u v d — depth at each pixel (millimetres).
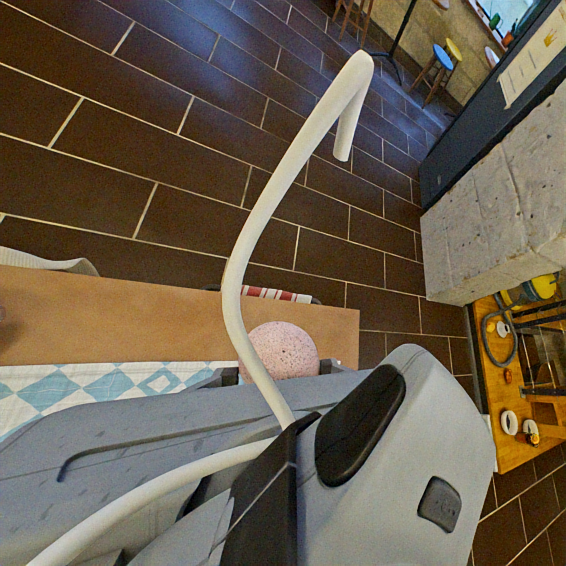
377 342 1416
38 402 202
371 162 1891
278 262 1207
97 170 902
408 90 2662
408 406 58
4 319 206
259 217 63
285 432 62
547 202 1099
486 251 1370
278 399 75
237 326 68
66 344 221
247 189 1226
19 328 209
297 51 1767
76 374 218
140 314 256
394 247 1752
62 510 68
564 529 1946
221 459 61
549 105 1169
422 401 60
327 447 57
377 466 50
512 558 1532
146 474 82
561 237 1054
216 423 109
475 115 1642
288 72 1647
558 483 2093
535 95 1255
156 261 924
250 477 56
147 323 257
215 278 1024
